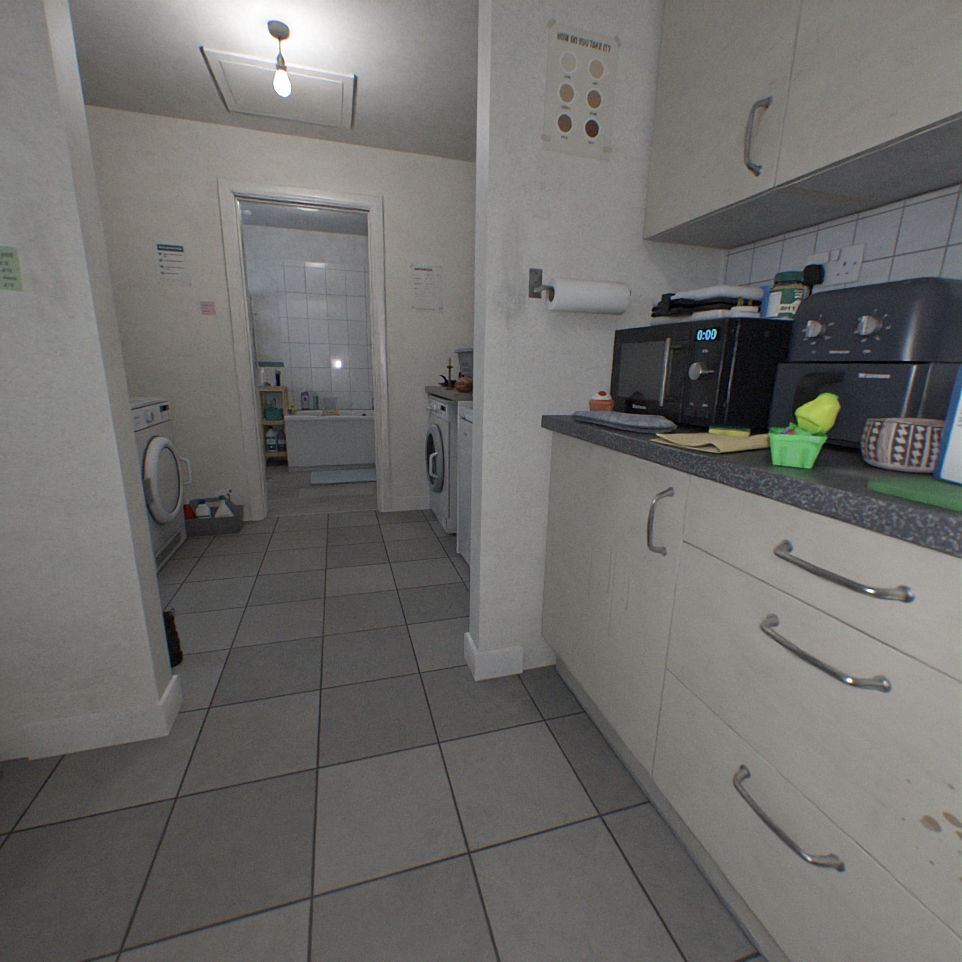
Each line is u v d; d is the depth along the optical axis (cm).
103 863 101.7
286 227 470.9
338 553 270.0
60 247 105.8
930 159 85.3
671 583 97.5
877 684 59.2
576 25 125.8
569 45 126.3
